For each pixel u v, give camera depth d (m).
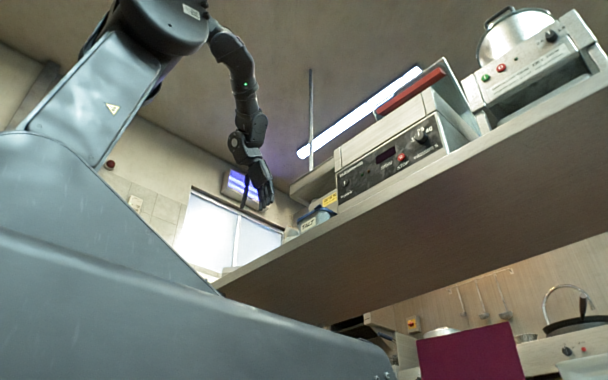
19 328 0.229
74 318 0.252
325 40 2.659
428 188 0.971
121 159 2.890
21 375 0.221
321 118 3.232
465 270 1.354
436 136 1.033
